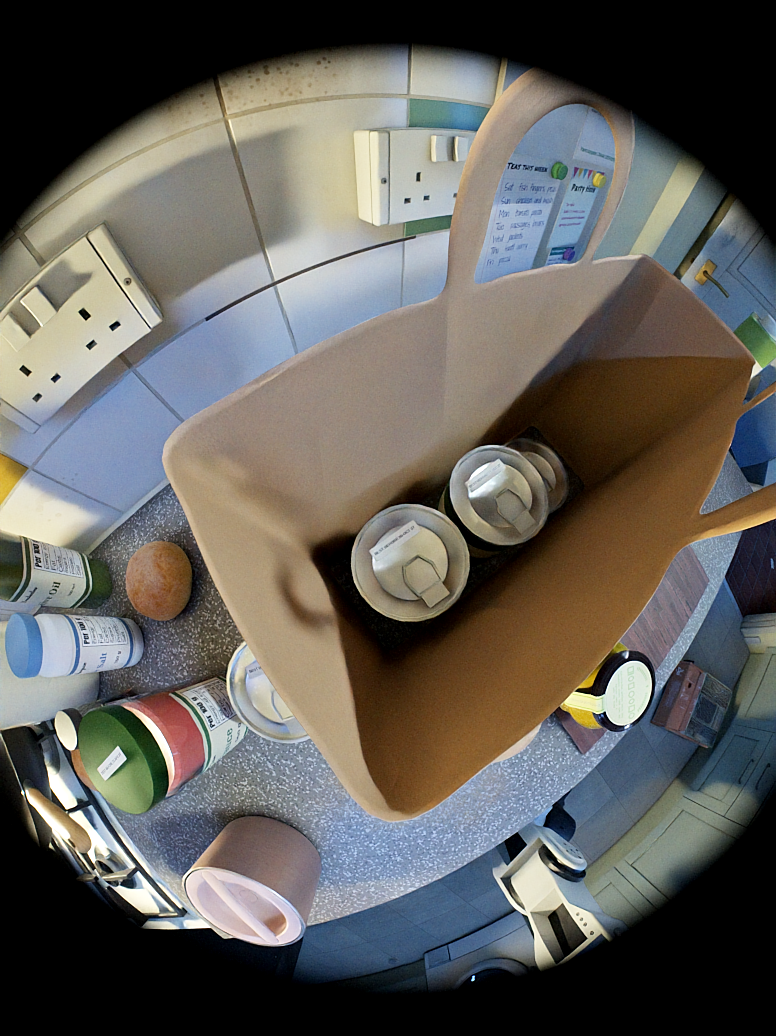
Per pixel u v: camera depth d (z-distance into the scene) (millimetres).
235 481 103
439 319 93
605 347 200
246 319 230
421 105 104
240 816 212
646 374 179
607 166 189
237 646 272
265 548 113
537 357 173
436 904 706
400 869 195
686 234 369
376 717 96
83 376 139
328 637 114
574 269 101
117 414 210
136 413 226
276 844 174
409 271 285
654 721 924
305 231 184
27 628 128
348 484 167
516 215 252
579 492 319
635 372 188
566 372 249
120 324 135
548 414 314
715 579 282
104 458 232
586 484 320
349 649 133
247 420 81
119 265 102
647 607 274
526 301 109
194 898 105
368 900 178
